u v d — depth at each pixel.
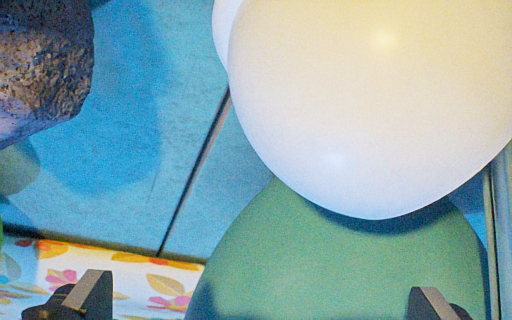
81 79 0.287
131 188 0.470
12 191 0.487
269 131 0.228
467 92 0.205
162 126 0.406
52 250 0.537
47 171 0.459
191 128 0.406
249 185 0.456
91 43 0.281
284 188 0.385
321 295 0.320
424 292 0.206
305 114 0.215
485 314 0.332
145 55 0.354
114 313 0.675
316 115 0.213
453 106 0.205
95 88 0.378
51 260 0.540
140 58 0.356
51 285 0.556
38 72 0.262
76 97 0.288
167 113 0.395
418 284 0.324
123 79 0.371
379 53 0.203
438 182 0.220
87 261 0.543
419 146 0.210
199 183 0.458
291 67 0.214
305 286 0.325
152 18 0.331
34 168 0.457
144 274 0.554
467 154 0.215
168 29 0.337
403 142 0.209
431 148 0.210
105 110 0.396
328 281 0.324
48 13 0.255
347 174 0.220
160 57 0.354
